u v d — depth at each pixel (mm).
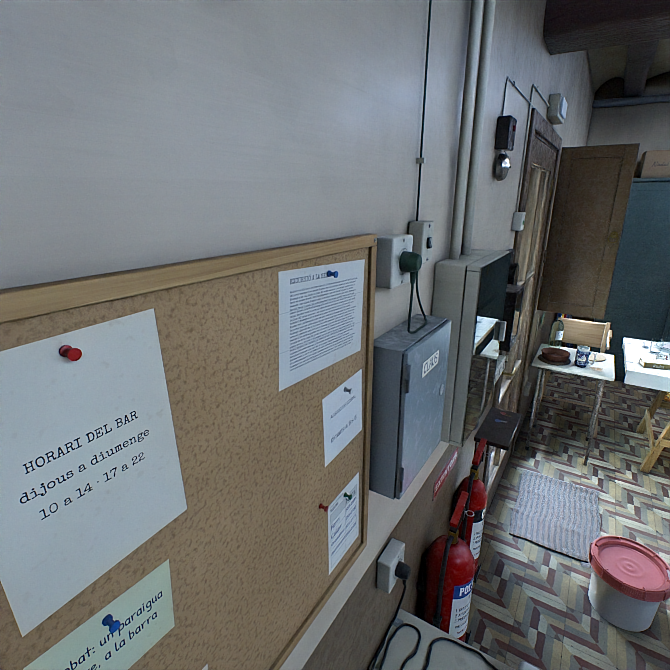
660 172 3873
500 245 1585
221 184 411
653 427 3559
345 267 610
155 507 390
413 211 825
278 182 480
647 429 3212
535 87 1614
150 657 417
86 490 329
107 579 360
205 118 382
